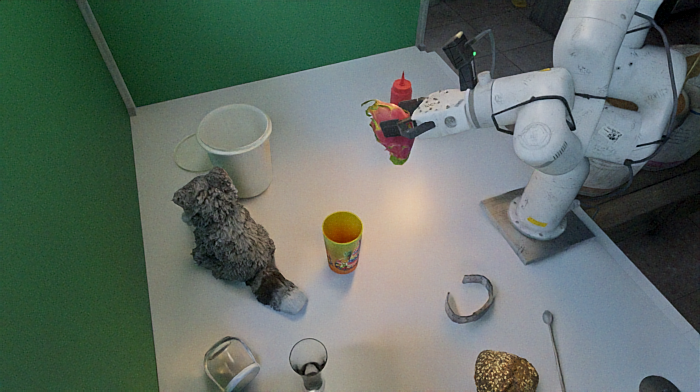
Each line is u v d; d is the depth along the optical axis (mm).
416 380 800
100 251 701
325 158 1166
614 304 895
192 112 1289
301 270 948
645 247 1981
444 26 3217
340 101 1320
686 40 3082
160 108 1301
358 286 923
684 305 1800
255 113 1026
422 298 905
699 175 1854
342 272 933
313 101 1321
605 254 972
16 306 424
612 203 1758
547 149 607
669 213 1906
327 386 794
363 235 1006
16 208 479
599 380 800
